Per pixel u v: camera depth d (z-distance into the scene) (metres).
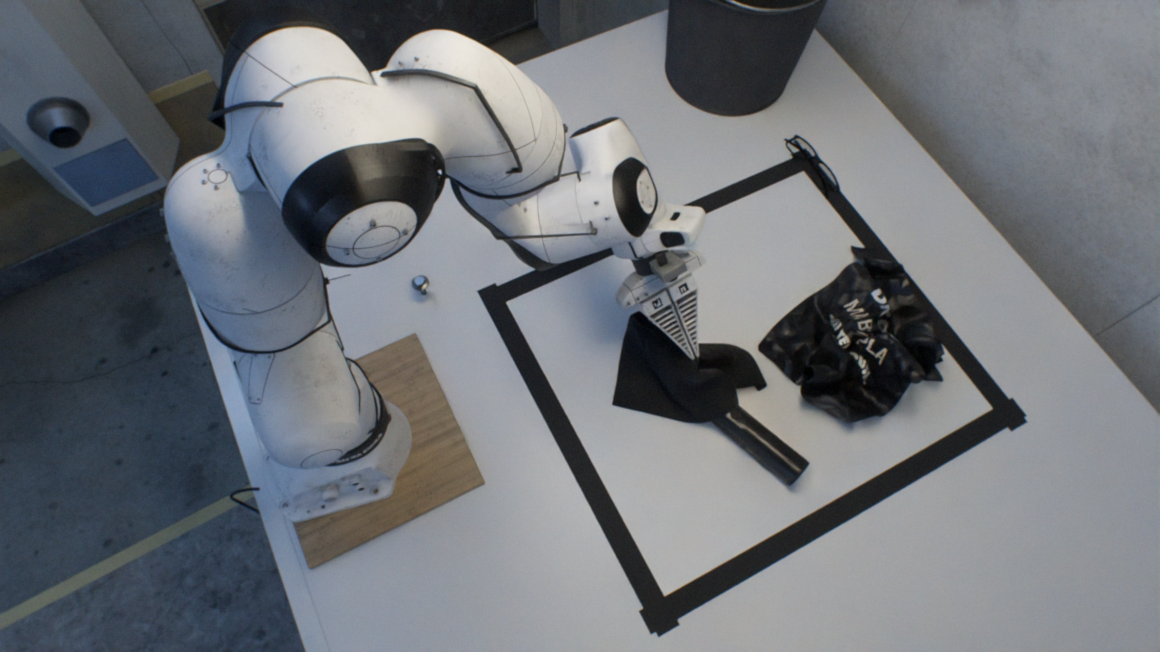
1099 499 1.075
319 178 0.476
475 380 1.154
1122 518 1.063
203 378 1.996
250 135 0.516
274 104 0.497
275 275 0.579
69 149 1.677
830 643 0.989
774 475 1.090
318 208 0.477
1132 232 1.183
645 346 1.125
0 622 1.718
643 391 1.145
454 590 1.017
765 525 1.058
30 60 1.469
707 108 1.386
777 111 1.398
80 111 1.610
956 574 1.028
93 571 1.771
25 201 1.887
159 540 1.805
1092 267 1.280
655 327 1.194
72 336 2.049
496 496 1.075
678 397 1.105
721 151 1.355
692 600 1.012
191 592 1.753
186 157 2.047
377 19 2.213
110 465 1.888
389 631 0.993
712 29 1.208
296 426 0.711
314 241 0.494
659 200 0.937
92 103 1.616
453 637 0.991
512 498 1.074
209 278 0.560
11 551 1.791
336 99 0.501
